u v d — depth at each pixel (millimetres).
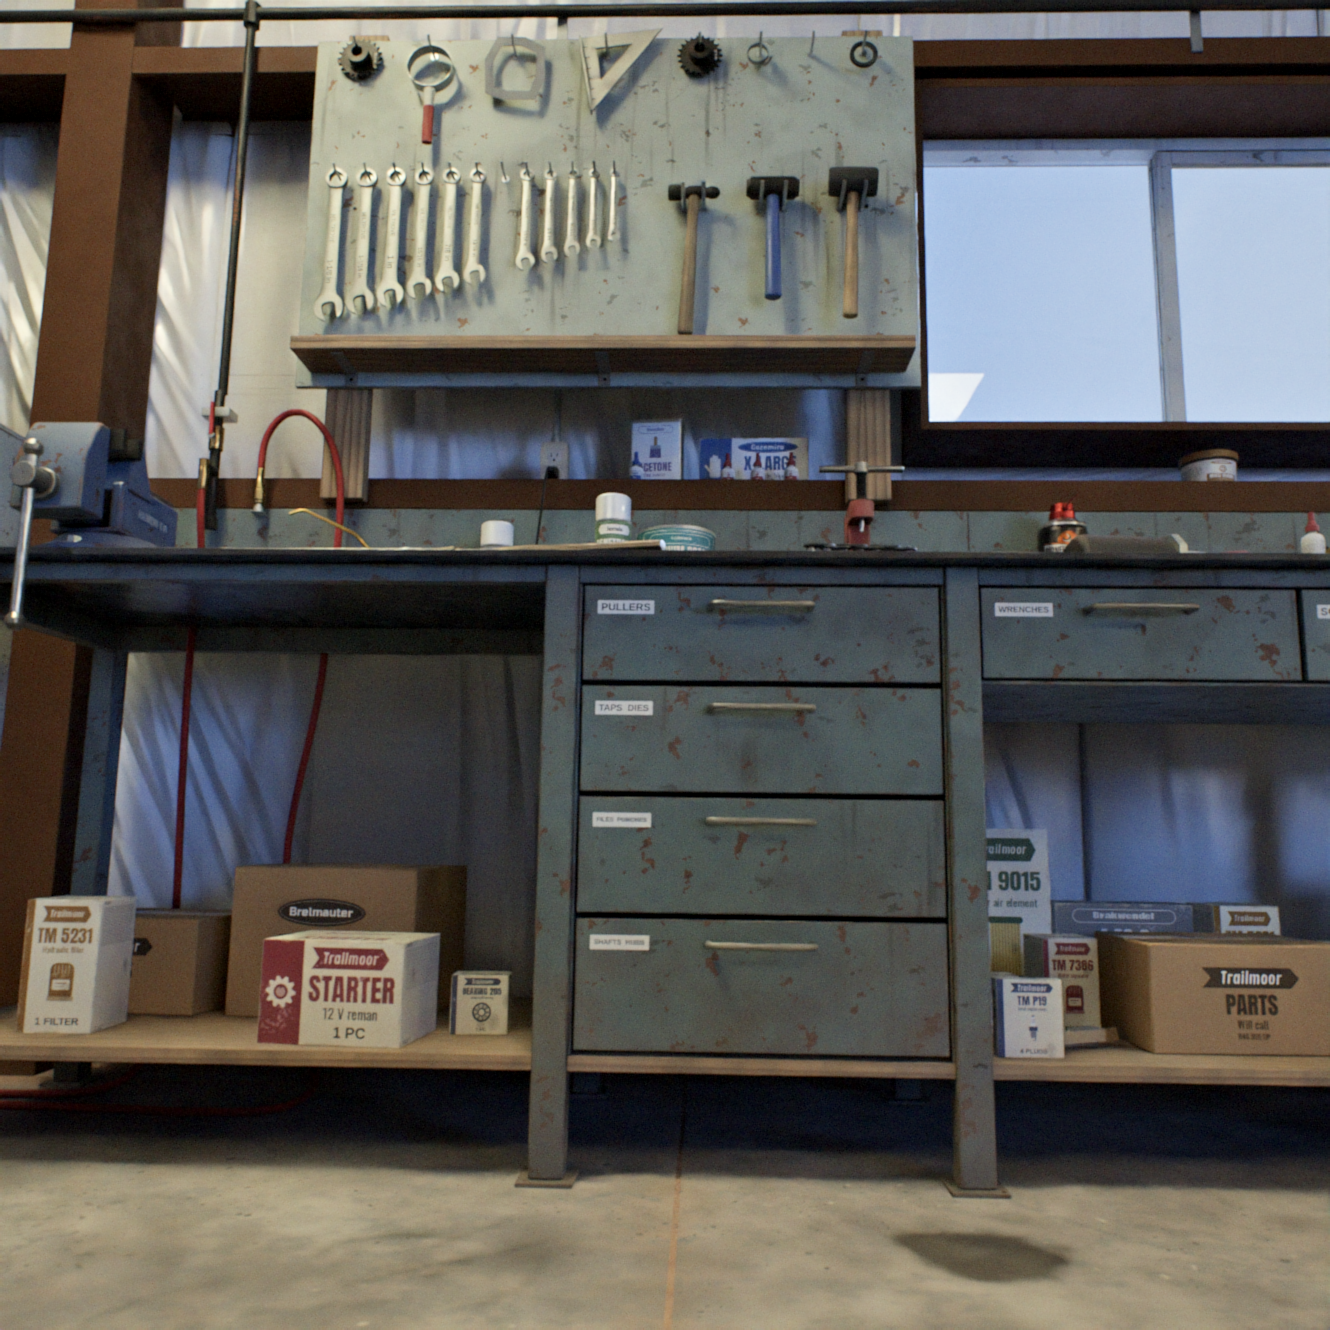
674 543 2085
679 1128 1841
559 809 1614
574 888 1607
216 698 2475
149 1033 1695
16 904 2213
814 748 1625
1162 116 2520
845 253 2261
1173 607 1604
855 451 2266
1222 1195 1529
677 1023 1571
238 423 2579
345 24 2735
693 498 2302
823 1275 1232
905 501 2287
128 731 2459
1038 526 2263
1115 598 1645
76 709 2296
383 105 2398
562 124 2379
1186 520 2255
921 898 1587
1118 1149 1750
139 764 2448
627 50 2376
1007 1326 1109
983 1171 1521
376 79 2408
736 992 1575
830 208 2330
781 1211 1440
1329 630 1629
